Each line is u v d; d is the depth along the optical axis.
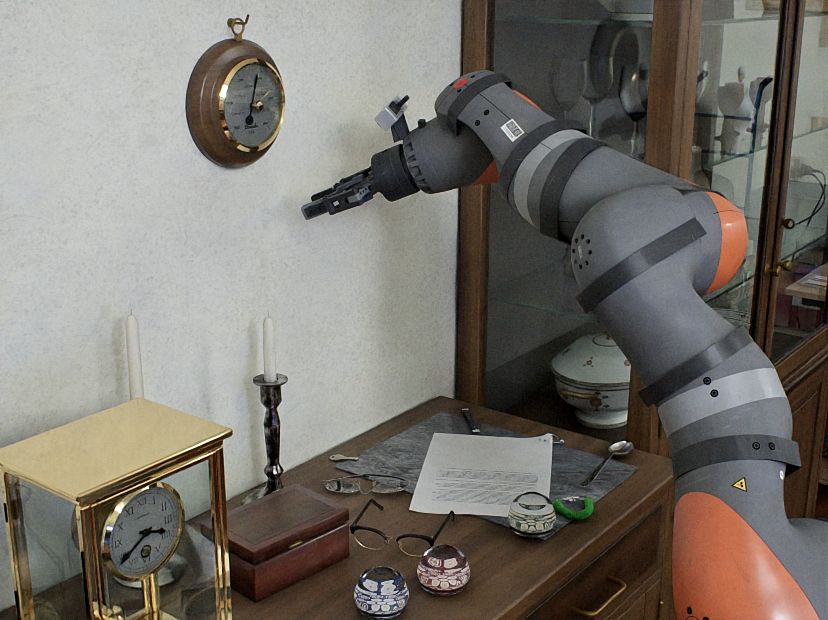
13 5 1.294
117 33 1.420
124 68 1.439
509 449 1.906
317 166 1.773
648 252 1.196
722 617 1.072
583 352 2.224
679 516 1.164
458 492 1.749
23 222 1.360
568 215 1.371
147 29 1.457
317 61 1.729
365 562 1.548
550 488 1.765
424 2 1.917
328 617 1.415
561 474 1.814
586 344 2.258
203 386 1.659
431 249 2.068
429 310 2.099
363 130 1.848
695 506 1.140
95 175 1.433
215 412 1.689
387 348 2.013
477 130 1.480
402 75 1.905
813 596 1.066
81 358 1.468
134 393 1.435
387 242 1.956
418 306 2.067
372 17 1.814
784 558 1.081
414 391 2.107
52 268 1.406
